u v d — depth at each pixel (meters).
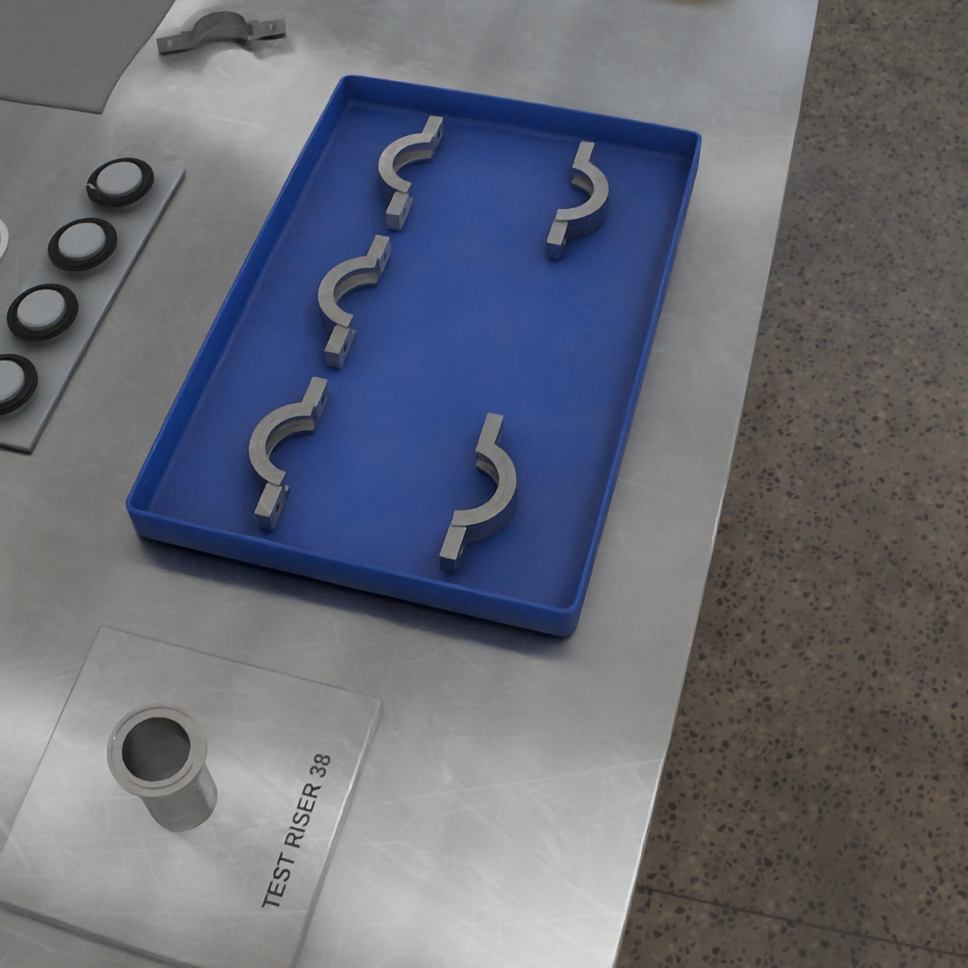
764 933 1.530
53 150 1.029
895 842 1.585
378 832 0.728
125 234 0.967
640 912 1.549
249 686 0.763
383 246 0.932
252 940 0.683
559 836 0.725
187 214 0.984
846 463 1.886
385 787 0.742
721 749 1.659
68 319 0.907
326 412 0.878
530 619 0.780
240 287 0.913
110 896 0.696
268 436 0.845
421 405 0.880
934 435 1.910
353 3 1.118
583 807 0.733
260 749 0.742
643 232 0.959
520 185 0.987
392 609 0.803
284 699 0.759
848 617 1.754
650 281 0.934
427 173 0.996
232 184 1.000
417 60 1.074
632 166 0.997
